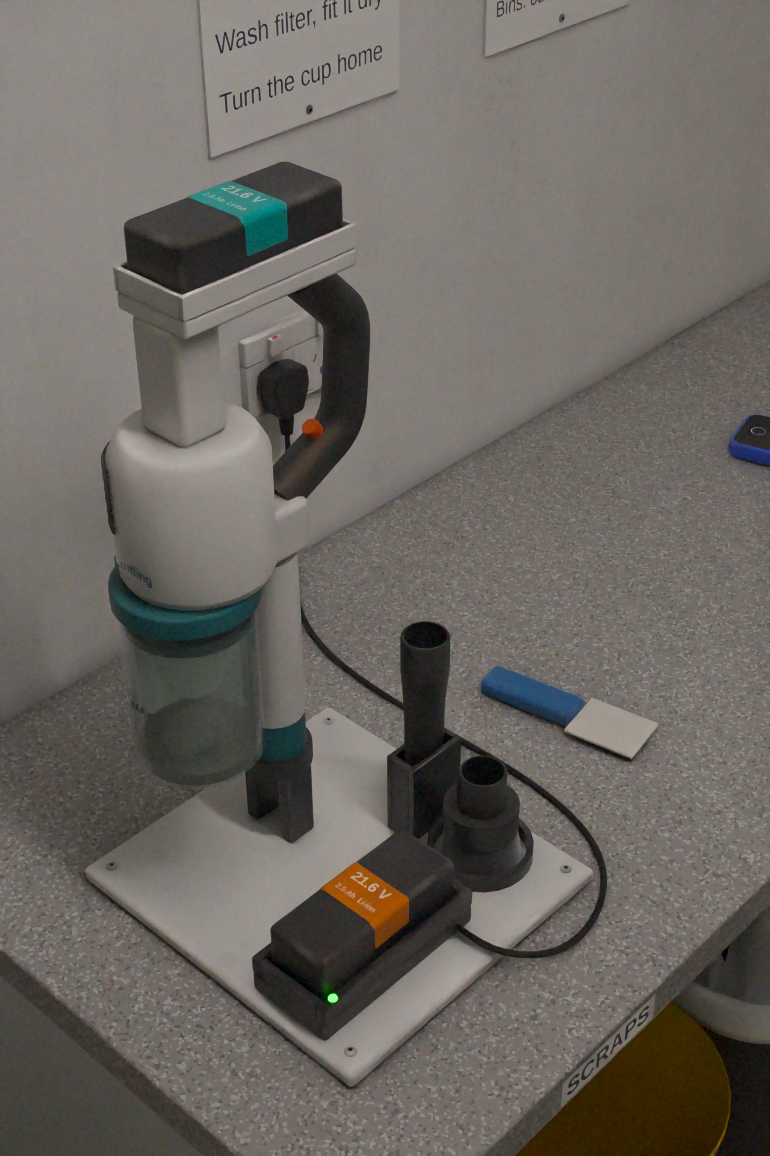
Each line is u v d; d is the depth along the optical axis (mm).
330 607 1467
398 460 1600
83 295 1229
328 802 1245
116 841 1230
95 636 1385
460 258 1545
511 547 1542
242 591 1009
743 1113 1900
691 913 1168
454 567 1516
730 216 1879
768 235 1962
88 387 1269
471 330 1603
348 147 1374
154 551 983
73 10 1124
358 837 1214
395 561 1525
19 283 1181
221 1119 1031
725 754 1304
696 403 1762
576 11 1520
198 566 985
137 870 1188
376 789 1256
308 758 1178
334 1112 1034
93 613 1372
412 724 1158
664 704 1355
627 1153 1937
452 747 1194
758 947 2060
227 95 1250
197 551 979
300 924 1066
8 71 1106
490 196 1541
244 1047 1075
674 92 1696
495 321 1626
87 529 1328
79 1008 1102
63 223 1189
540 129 1556
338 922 1068
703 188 1812
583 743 1316
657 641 1424
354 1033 1068
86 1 1129
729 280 1937
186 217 921
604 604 1468
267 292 948
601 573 1507
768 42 1790
